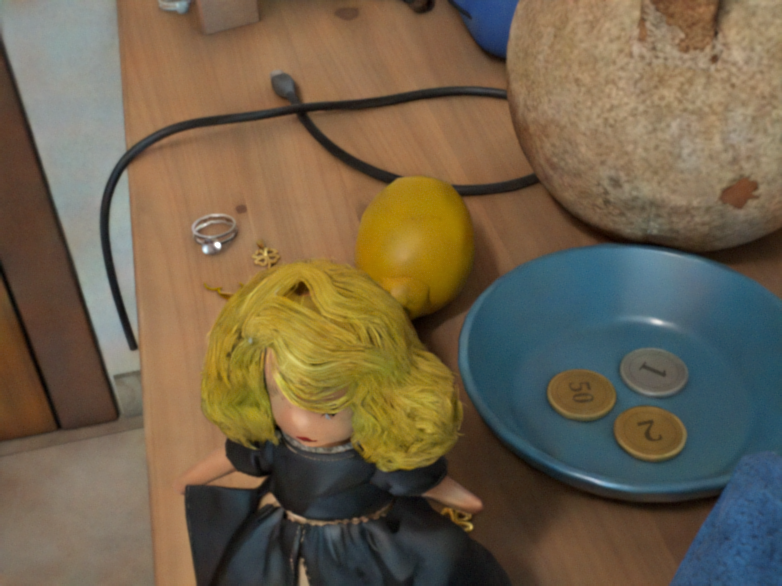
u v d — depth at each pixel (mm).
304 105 531
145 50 614
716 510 268
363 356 206
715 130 354
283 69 587
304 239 459
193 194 492
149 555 1301
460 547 246
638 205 383
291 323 205
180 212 481
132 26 641
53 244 1278
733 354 376
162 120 548
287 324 204
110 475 1407
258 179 499
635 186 376
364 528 244
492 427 327
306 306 208
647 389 367
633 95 357
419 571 244
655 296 394
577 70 368
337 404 215
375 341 210
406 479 237
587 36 365
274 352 210
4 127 1168
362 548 244
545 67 380
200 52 609
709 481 305
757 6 344
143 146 514
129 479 1400
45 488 1395
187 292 434
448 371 228
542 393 371
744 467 259
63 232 1286
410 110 543
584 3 367
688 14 333
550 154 396
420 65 582
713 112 351
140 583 1270
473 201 476
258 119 526
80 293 1342
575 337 393
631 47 354
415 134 524
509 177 490
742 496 250
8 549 1319
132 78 587
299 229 465
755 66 346
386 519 245
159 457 363
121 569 1287
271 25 633
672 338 390
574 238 450
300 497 241
